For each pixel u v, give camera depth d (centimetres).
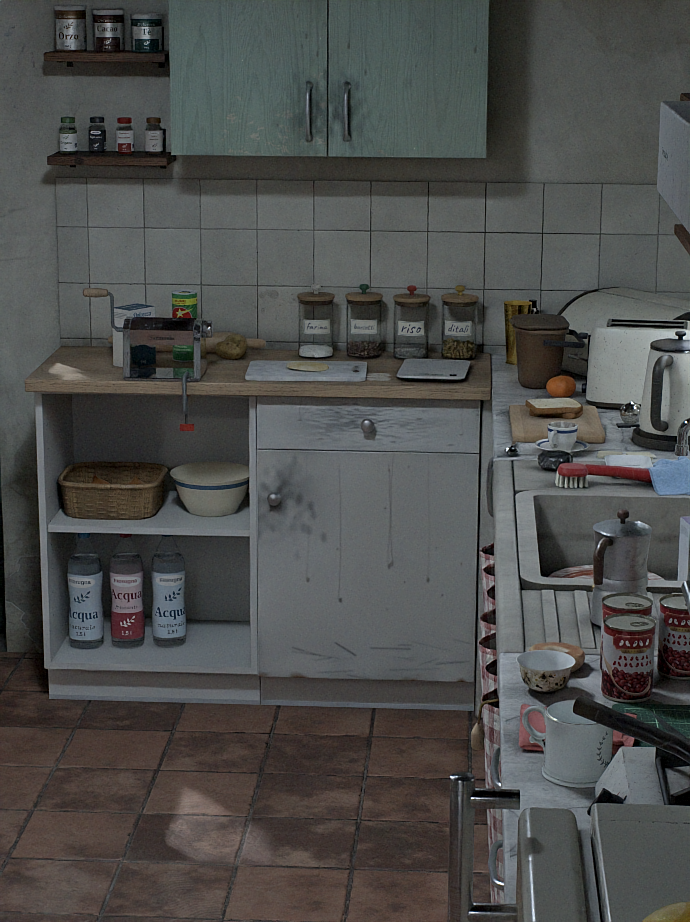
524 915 159.2
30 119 524.8
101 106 522.7
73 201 528.5
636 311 497.2
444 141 489.5
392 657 511.2
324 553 505.4
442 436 495.9
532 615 324.7
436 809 460.2
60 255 532.3
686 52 509.7
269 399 496.4
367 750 494.9
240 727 508.2
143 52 506.4
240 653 526.9
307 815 456.7
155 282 532.5
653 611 325.1
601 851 168.1
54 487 519.7
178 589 527.6
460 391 489.2
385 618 508.7
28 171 528.3
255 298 531.8
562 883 163.1
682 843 169.6
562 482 397.4
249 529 508.9
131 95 521.6
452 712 518.9
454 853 174.3
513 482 403.4
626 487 398.1
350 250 526.9
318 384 491.5
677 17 507.7
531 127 517.0
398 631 509.3
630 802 231.9
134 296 533.8
